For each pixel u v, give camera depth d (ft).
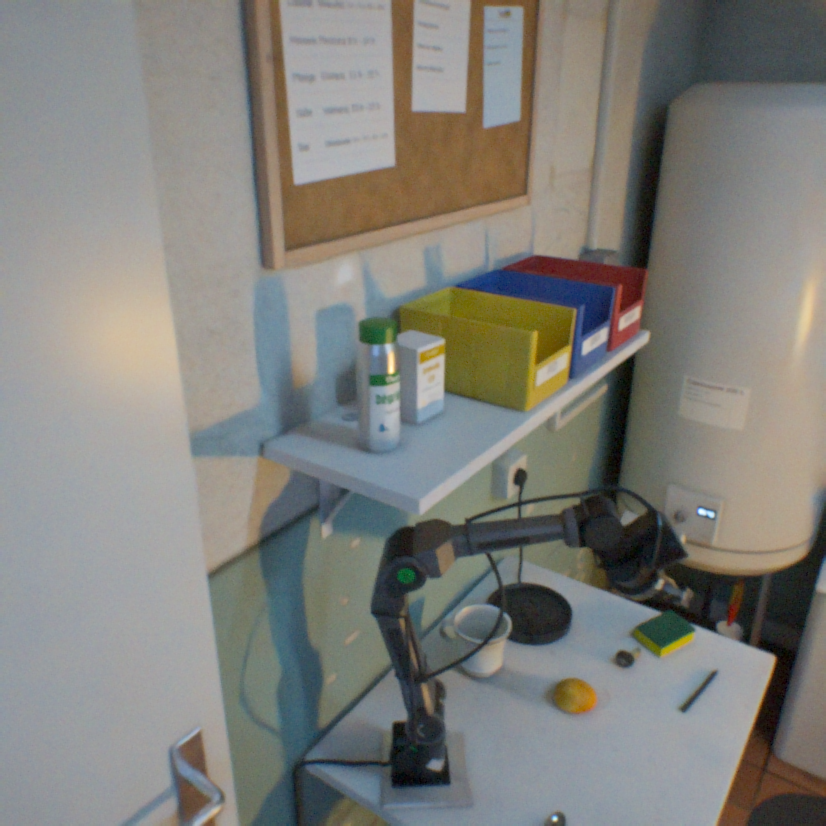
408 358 3.361
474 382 3.719
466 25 3.750
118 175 2.005
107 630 2.349
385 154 3.465
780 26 6.562
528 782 3.955
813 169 5.200
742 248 5.557
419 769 3.882
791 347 5.710
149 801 2.688
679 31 6.418
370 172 3.411
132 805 2.625
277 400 3.319
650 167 6.624
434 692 3.810
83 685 2.327
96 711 2.393
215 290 2.881
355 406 3.665
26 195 1.827
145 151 2.051
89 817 2.480
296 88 2.919
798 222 5.351
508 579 5.573
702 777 3.991
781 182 5.288
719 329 5.848
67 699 2.292
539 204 4.994
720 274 5.714
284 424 3.396
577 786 3.934
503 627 4.665
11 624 2.078
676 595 3.590
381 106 3.362
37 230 1.869
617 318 4.356
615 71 5.507
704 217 5.688
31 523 2.051
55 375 2.002
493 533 3.341
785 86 5.207
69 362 2.025
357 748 4.150
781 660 8.246
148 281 2.159
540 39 4.349
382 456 3.177
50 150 1.846
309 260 3.177
